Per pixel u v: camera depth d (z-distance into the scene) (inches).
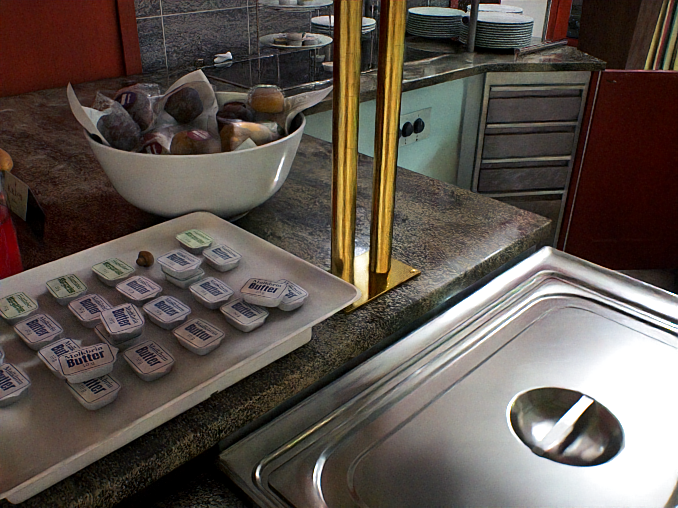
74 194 40.80
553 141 86.35
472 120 83.80
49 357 22.28
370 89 65.83
